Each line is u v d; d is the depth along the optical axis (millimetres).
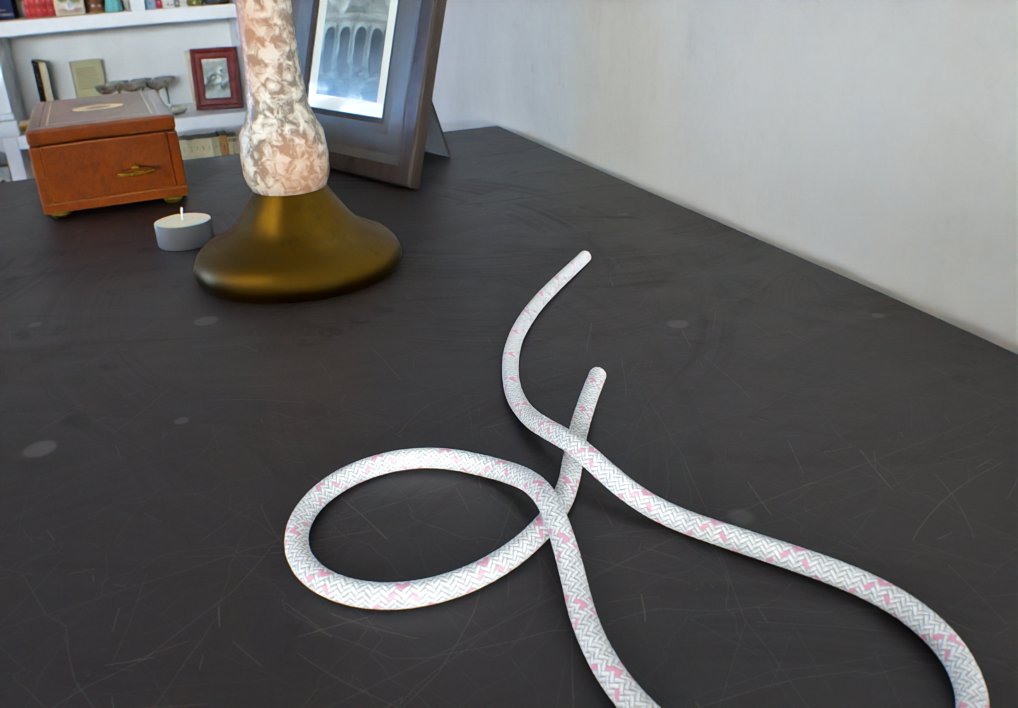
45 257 590
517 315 465
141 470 337
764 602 256
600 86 777
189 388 400
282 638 251
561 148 877
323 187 525
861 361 399
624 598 260
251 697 231
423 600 256
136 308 496
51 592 272
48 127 651
